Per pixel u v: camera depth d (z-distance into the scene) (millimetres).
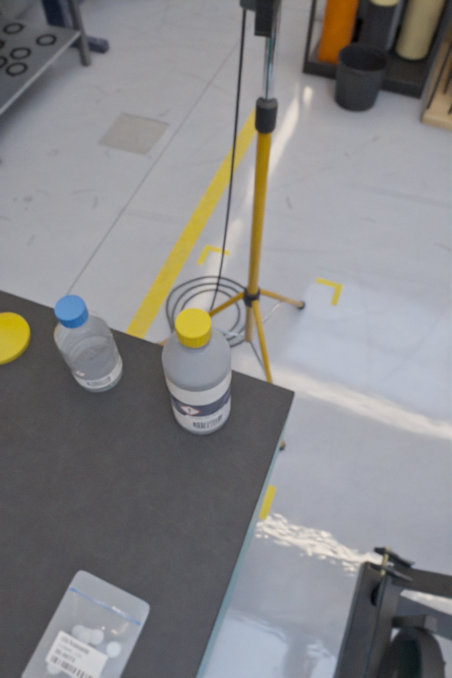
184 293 1795
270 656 1233
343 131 2262
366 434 1529
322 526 1393
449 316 1748
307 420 1554
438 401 1584
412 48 2483
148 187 2079
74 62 2559
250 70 2511
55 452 582
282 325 1731
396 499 1429
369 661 795
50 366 640
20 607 499
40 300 1789
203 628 490
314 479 1460
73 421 601
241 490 559
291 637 1254
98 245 1919
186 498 555
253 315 1386
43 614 496
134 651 479
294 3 2863
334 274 1843
